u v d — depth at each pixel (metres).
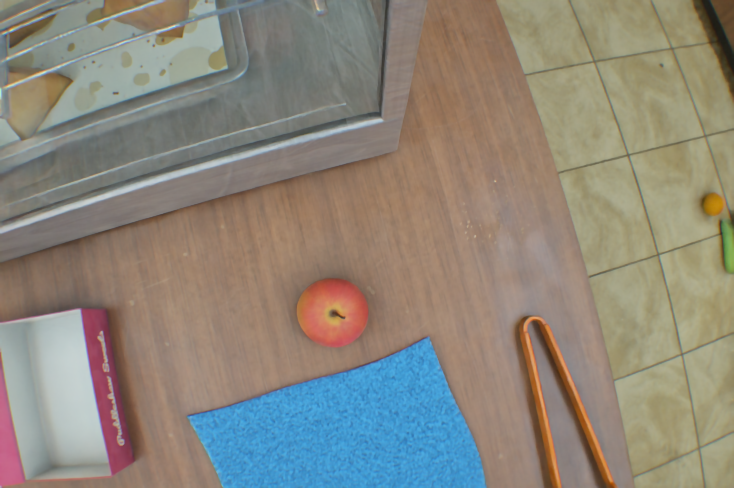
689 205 1.477
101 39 0.451
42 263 0.555
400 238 0.559
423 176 0.566
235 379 0.541
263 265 0.555
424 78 0.579
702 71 1.531
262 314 0.549
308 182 0.565
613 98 1.516
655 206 1.476
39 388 0.537
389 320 0.549
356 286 0.553
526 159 0.569
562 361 0.521
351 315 0.491
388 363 0.538
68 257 0.556
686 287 1.448
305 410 0.533
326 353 0.545
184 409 0.537
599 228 1.469
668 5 1.559
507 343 0.546
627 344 1.429
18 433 0.481
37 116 0.434
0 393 0.476
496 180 0.566
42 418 0.533
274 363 0.543
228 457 0.526
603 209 1.475
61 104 0.444
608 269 1.455
